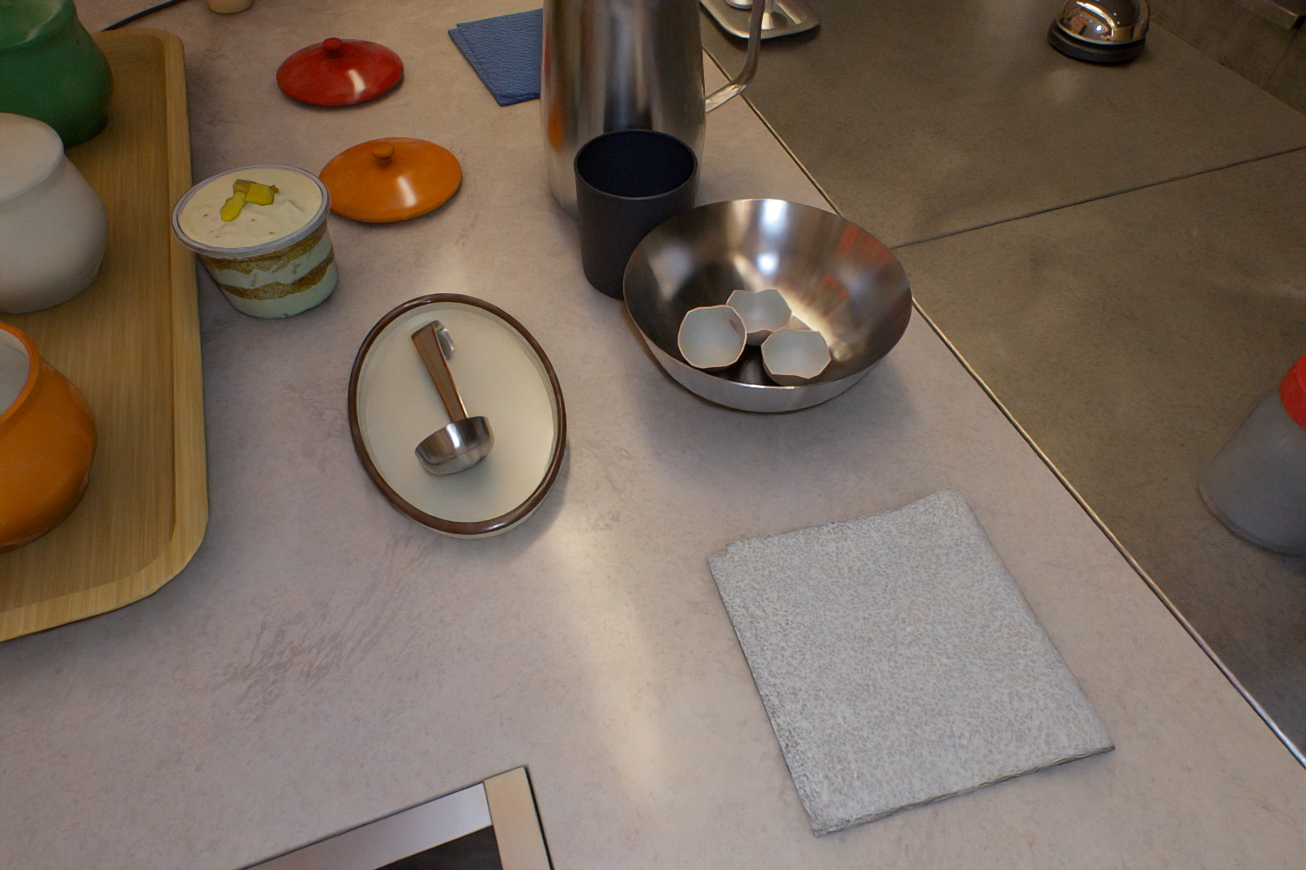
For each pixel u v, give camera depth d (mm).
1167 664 436
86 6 879
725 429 532
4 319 583
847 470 512
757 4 619
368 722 413
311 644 438
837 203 683
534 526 485
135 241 638
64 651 436
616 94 577
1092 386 557
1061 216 673
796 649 430
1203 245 650
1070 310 604
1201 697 425
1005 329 591
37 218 542
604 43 556
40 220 543
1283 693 427
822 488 503
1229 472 513
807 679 420
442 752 404
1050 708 407
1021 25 874
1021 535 484
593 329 588
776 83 801
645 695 422
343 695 421
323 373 560
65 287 580
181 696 421
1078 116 765
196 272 581
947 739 404
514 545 477
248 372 560
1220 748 409
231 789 393
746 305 565
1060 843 382
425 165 678
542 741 407
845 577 458
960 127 754
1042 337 586
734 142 738
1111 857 378
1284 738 414
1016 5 902
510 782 394
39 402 436
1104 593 461
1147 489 505
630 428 532
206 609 451
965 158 724
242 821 385
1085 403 548
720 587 457
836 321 560
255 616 448
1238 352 578
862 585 456
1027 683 415
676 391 552
